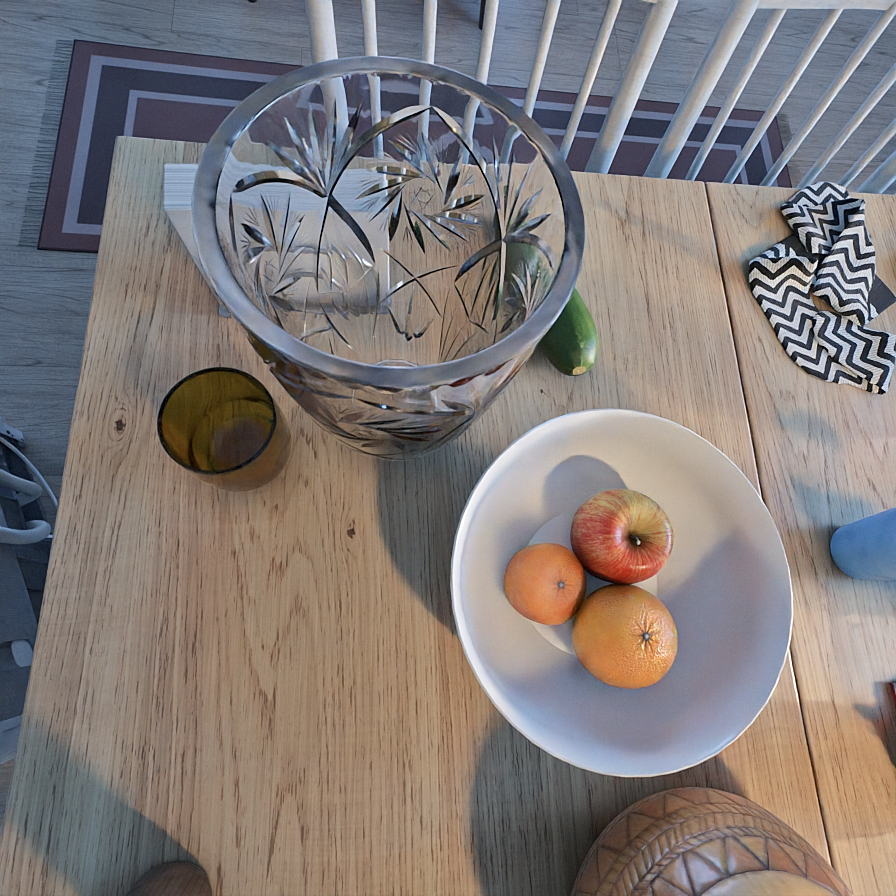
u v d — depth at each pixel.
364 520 0.442
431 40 0.610
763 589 0.408
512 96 1.552
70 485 0.417
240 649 0.404
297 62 1.480
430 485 0.458
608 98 1.603
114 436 0.431
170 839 0.367
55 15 1.406
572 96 1.584
